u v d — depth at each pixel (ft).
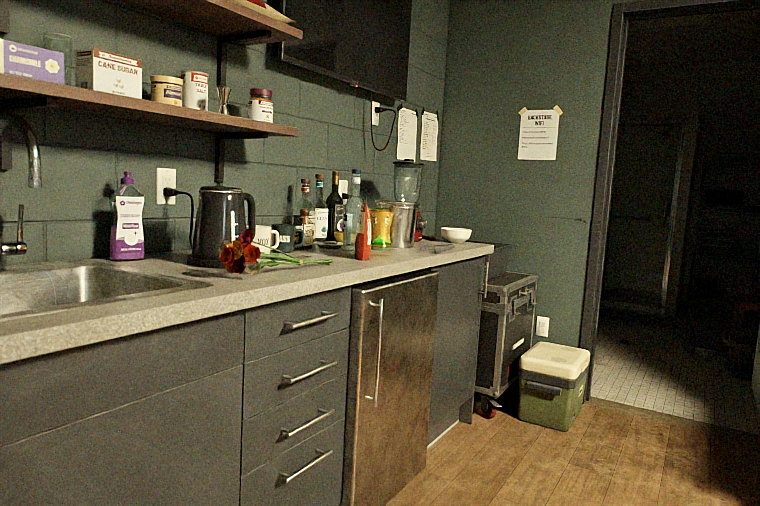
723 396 11.029
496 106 10.672
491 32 10.622
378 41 8.378
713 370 12.724
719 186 20.175
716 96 20.030
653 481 7.524
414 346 6.569
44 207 4.705
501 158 10.693
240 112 6.513
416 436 6.895
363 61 8.089
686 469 7.916
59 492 3.100
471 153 10.998
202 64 5.967
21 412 2.876
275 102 7.006
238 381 4.242
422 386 6.891
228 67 6.283
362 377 5.596
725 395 11.094
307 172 7.708
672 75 20.696
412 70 9.985
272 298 4.282
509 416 9.441
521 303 9.629
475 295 8.565
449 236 8.469
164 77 5.041
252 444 4.458
